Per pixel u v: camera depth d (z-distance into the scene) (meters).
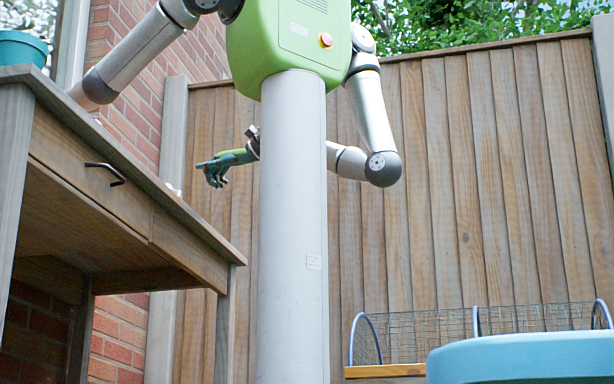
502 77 3.062
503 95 3.034
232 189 3.179
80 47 2.896
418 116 3.095
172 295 3.044
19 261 2.180
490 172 2.937
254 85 1.836
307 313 1.575
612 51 2.948
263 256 1.645
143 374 2.960
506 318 2.735
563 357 0.587
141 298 3.001
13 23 3.475
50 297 2.402
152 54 1.868
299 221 1.641
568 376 0.581
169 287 2.437
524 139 2.945
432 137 3.043
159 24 1.822
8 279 1.308
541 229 2.812
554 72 3.017
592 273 2.722
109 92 1.902
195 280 2.423
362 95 1.980
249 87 1.846
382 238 2.954
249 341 2.931
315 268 1.619
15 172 1.355
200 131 3.320
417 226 2.931
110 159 1.713
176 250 2.027
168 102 3.371
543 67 3.031
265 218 1.672
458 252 2.864
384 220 2.979
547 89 2.995
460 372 0.618
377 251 2.938
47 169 1.475
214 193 3.194
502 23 3.598
